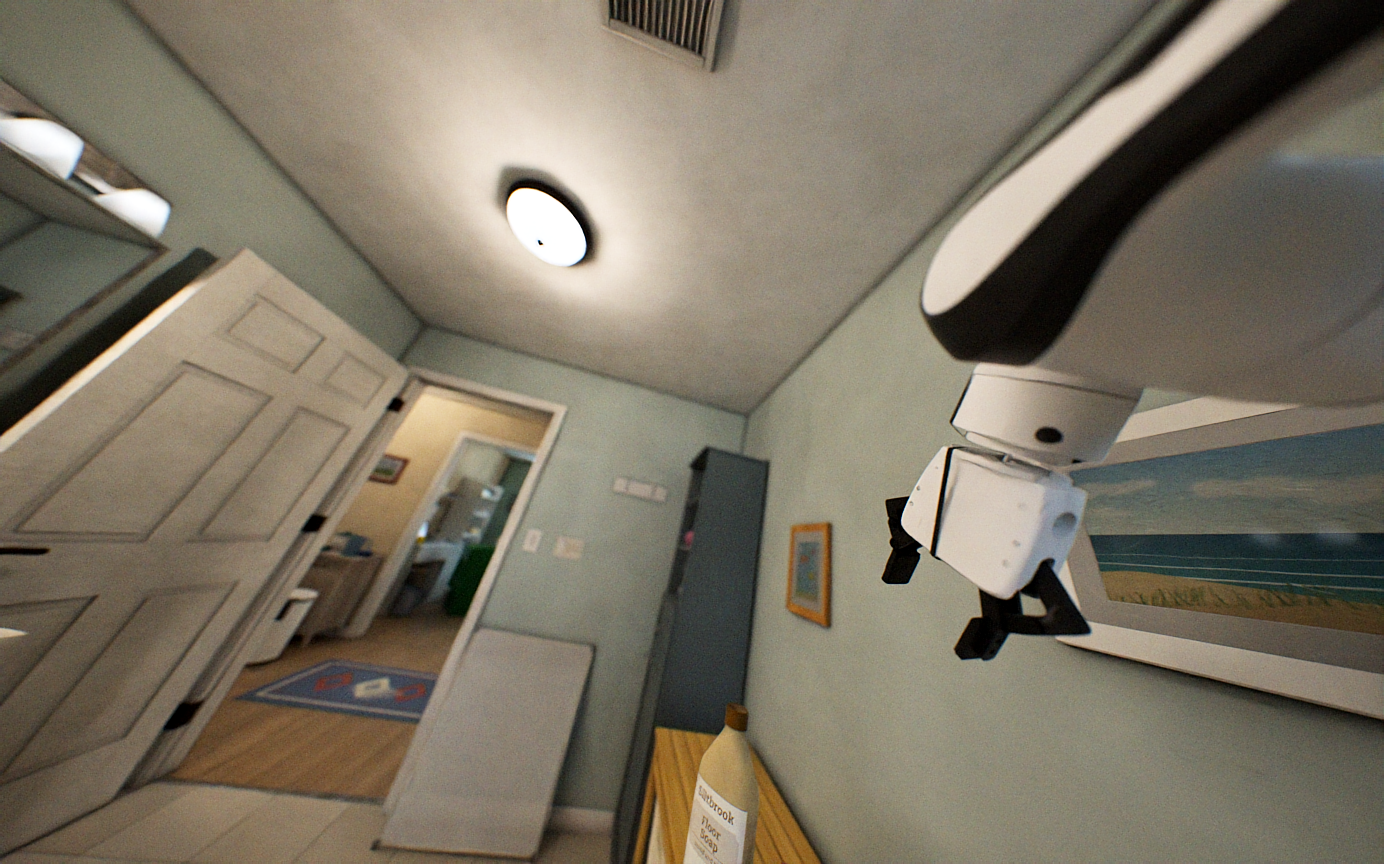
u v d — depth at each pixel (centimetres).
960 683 57.8
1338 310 10.5
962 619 60.4
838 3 63.5
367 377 168.9
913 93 72.7
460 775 133.9
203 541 122.1
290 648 238.3
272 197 125.5
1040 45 63.3
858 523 95.0
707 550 152.0
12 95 75.2
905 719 65.7
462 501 492.5
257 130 112.7
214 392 113.9
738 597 147.2
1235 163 8.8
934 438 77.2
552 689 155.7
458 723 141.8
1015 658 51.3
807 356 165.6
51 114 80.1
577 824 143.6
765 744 110.3
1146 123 9.4
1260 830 30.3
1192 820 33.6
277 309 125.4
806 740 91.7
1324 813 28.0
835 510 107.5
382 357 174.1
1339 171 10.3
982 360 16.4
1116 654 40.3
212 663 137.7
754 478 171.5
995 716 51.7
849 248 109.0
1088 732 42.0
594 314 170.1
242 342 118.0
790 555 124.5
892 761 66.0
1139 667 39.4
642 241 122.8
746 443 230.7
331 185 127.9
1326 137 36.8
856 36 66.8
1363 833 26.4
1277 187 10.4
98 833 106.5
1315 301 10.6
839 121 79.6
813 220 102.9
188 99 100.6
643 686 162.6
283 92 99.4
